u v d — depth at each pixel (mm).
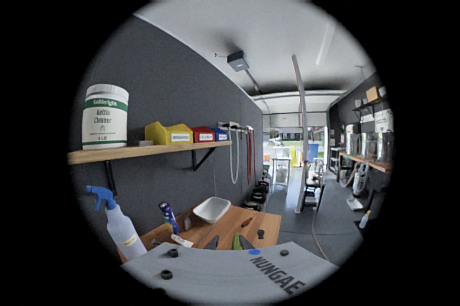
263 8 602
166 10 514
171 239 316
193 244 304
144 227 311
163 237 316
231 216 506
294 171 3740
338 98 2181
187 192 560
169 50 400
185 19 714
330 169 3181
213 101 770
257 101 3314
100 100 127
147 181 367
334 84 1907
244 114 1323
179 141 308
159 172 421
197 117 635
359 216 817
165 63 401
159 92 405
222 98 877
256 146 1815
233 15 735
